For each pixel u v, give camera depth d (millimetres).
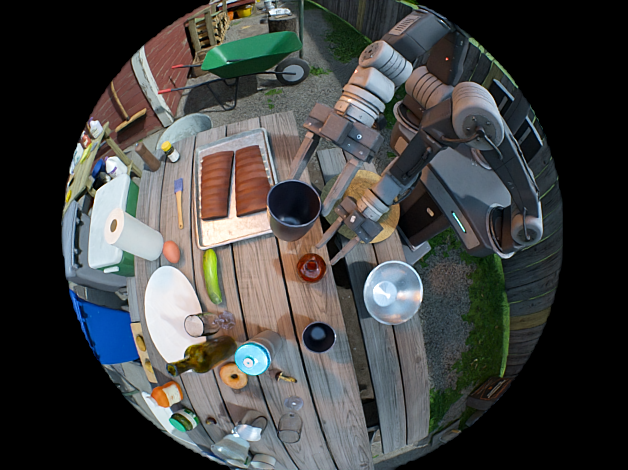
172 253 610
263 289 638
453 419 981
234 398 523
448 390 1117
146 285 621
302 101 1867
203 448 395
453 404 1056
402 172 419
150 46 817
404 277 921
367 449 451
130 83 1001
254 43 1532
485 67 827
